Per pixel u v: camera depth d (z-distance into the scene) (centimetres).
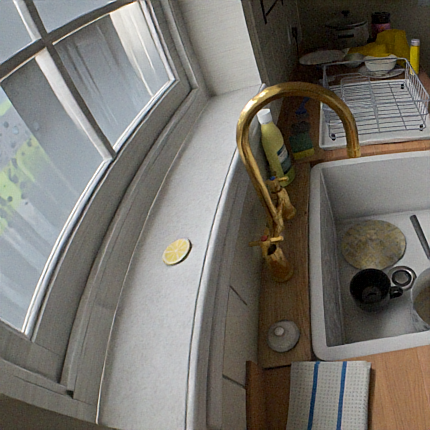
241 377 43.5
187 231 41.5
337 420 47.6
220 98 66.5
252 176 49.0
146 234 41.3
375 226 98.3
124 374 29.6
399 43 125.8
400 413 49.6
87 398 25.3
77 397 23.7
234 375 41.3
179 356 31.5
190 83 58.3
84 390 25.1
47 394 19.2
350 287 80.3
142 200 41.8
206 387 32.4
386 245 94.3
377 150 85.0
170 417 27.8
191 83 58.4
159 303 35.0
